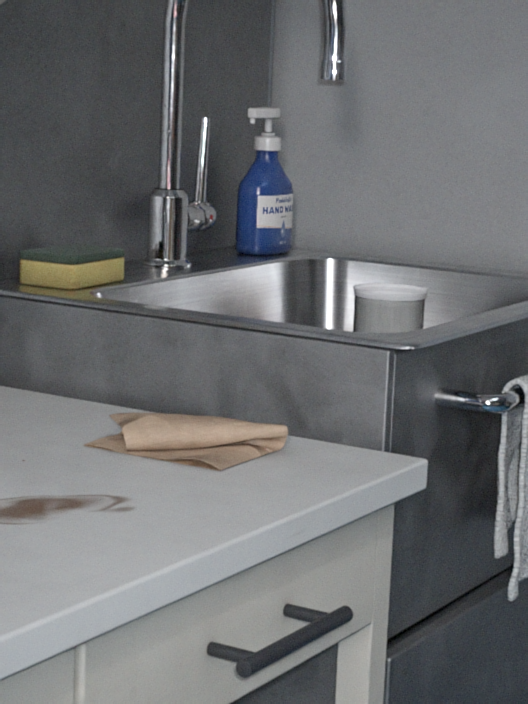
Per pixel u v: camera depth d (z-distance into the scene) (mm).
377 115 1982
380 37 1967
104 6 1738
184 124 1890
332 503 1224
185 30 1868
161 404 1510
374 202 1998
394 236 1991
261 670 1202
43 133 1679
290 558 1218
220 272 1814
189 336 1485
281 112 2046
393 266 1935
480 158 1923
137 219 1835
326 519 1219
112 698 1044
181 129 1788
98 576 1024
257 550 1139
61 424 1425
